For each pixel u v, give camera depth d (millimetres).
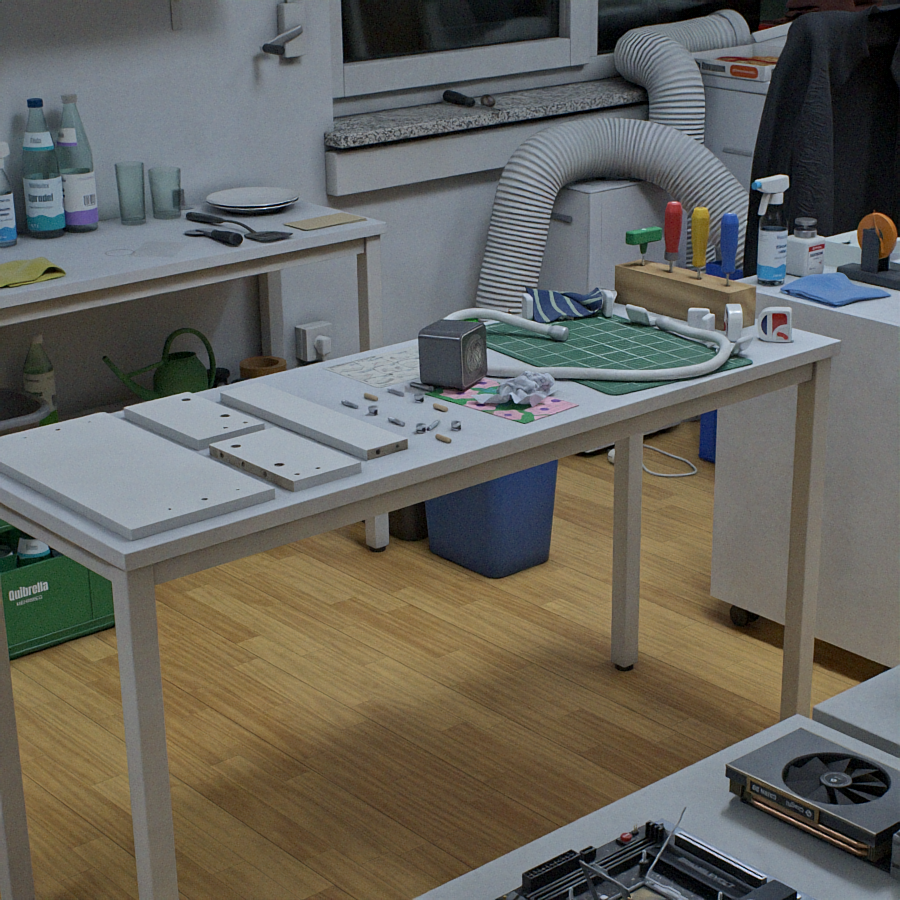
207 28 4142
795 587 3293
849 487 3545
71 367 4141
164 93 4114
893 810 1492
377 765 3365
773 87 3927
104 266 3690
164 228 4008
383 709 3570
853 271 3671
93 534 2349
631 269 3332
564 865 1424
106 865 3060
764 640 3841
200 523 2380
